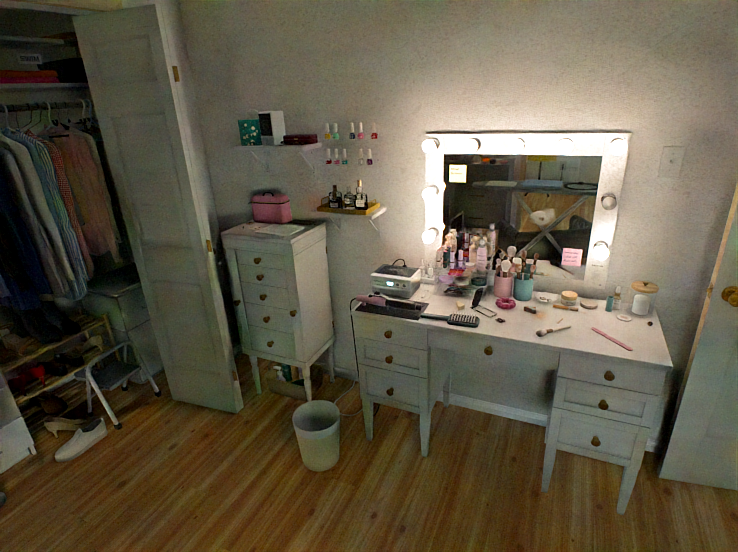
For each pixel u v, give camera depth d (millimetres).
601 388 1574
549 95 1699
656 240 1728
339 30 1946
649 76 1545
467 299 1959
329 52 2003
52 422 2277
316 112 2141
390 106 1978
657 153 1621
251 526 1801
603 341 1589
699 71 1482
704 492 1836
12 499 1971
